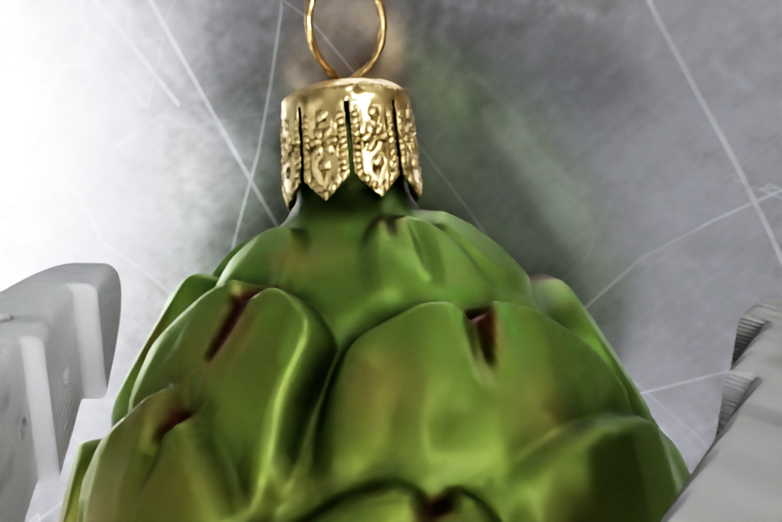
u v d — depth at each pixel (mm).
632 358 156
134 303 152
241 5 137
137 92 141
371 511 101
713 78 141
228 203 146
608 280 151
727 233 149
